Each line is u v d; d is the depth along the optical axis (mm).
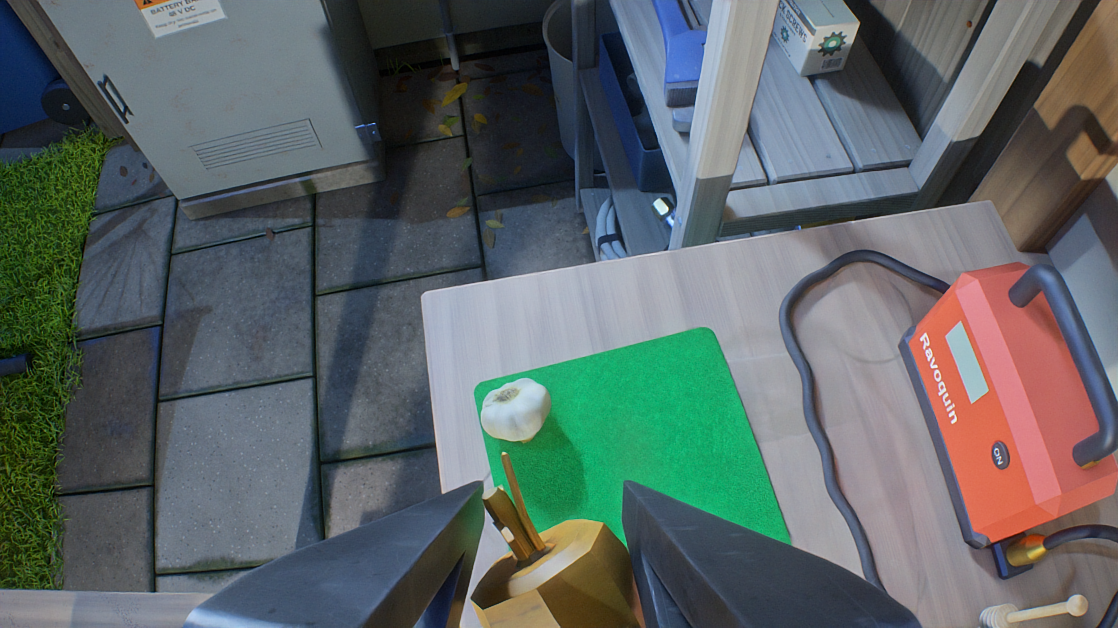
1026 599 411
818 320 521
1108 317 472
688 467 470
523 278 547
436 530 105
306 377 1482
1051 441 351
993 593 416
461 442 487
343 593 78
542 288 542
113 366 1493
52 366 1496
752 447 474
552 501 463
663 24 764
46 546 1262
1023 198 523
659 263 549
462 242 1614
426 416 1421
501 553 450
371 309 1540
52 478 1352
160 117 1365
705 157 573
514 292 541
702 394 494
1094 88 411
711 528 105
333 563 87
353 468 1373
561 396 497
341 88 1422
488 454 479
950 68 651
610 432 484
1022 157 514
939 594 420
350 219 1657
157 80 1277
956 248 547
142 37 1174
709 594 83
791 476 467
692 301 532
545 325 527
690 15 801
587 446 480
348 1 1485
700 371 502
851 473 465
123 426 1422
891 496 455
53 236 1687
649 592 117
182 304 1565
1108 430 314
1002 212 557
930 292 529
